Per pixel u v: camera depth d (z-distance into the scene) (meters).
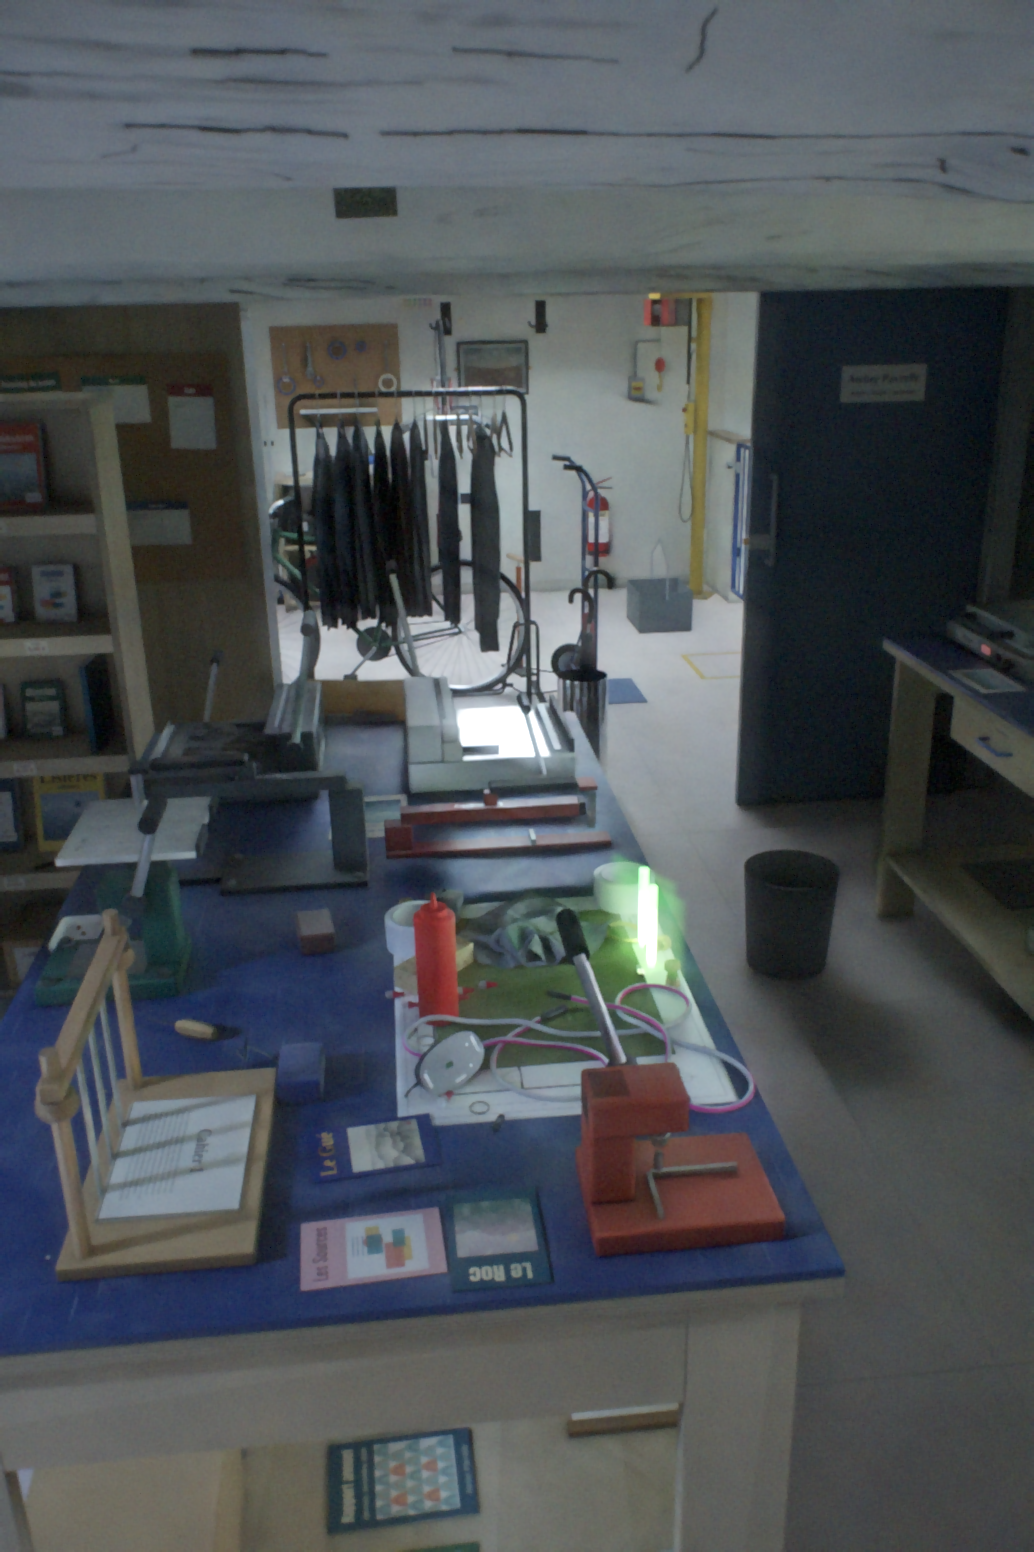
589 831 2.353
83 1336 1.214
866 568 4.556
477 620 4.955
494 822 2.404
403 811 2.236
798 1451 2.126
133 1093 1.560
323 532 4.418
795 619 4.595
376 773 2.671
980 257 2.053
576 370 8.110
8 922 3.687
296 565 8.356
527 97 0.759
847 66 0.759
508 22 0.709
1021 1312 2.407
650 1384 1.320
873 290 4.221
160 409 4.197
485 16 0.704
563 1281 1.269
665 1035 1.664
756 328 4.246
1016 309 4.329
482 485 4.426
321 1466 1.862
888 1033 3.331
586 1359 1.299
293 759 2.483
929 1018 3.396
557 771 2.551
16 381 4.120
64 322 4.082
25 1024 1.751
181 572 4.390
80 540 3.332
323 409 7.914
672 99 0.774
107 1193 1.373
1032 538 4.903
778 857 3.732
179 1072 1.633
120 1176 1.400
